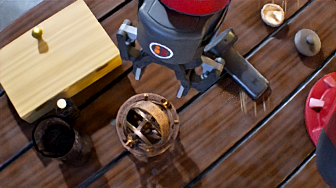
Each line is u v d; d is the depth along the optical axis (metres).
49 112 0.784
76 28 0.763
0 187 0.734
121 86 0.806
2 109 0.780
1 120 0.773
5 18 1.650
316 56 0.847
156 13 0.343
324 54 0.850
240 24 0.859
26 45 0.748
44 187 0.739
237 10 0.869
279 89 0.820
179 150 0.774
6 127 0.770
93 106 0.792
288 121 0.801
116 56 0.753
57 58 0.743
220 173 0.764
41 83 0.728
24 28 0.833
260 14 0.869
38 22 0.839
